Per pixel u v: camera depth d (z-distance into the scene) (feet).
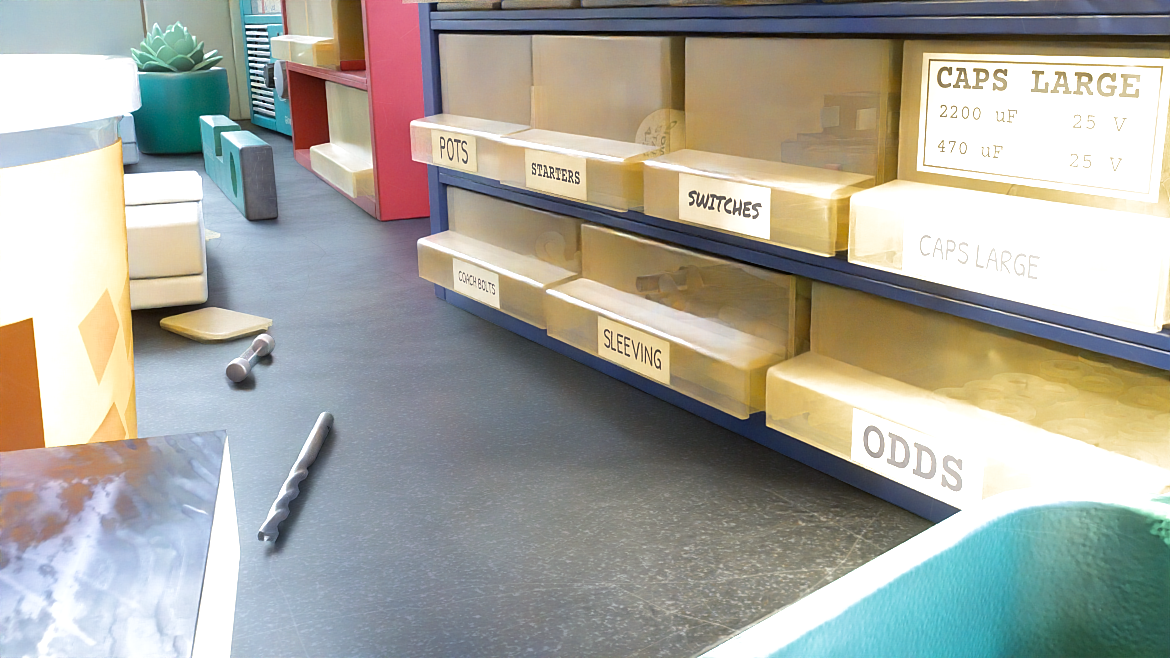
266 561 0.775
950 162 0.754
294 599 0.724
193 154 3.080
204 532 0.397
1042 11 0.674
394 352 1.246
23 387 0.602
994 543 0.536
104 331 0.663
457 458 0.947
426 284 1.554
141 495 0.429
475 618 0.697
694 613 0.697
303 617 0.702
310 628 0.689
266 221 2.055
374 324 1.360
